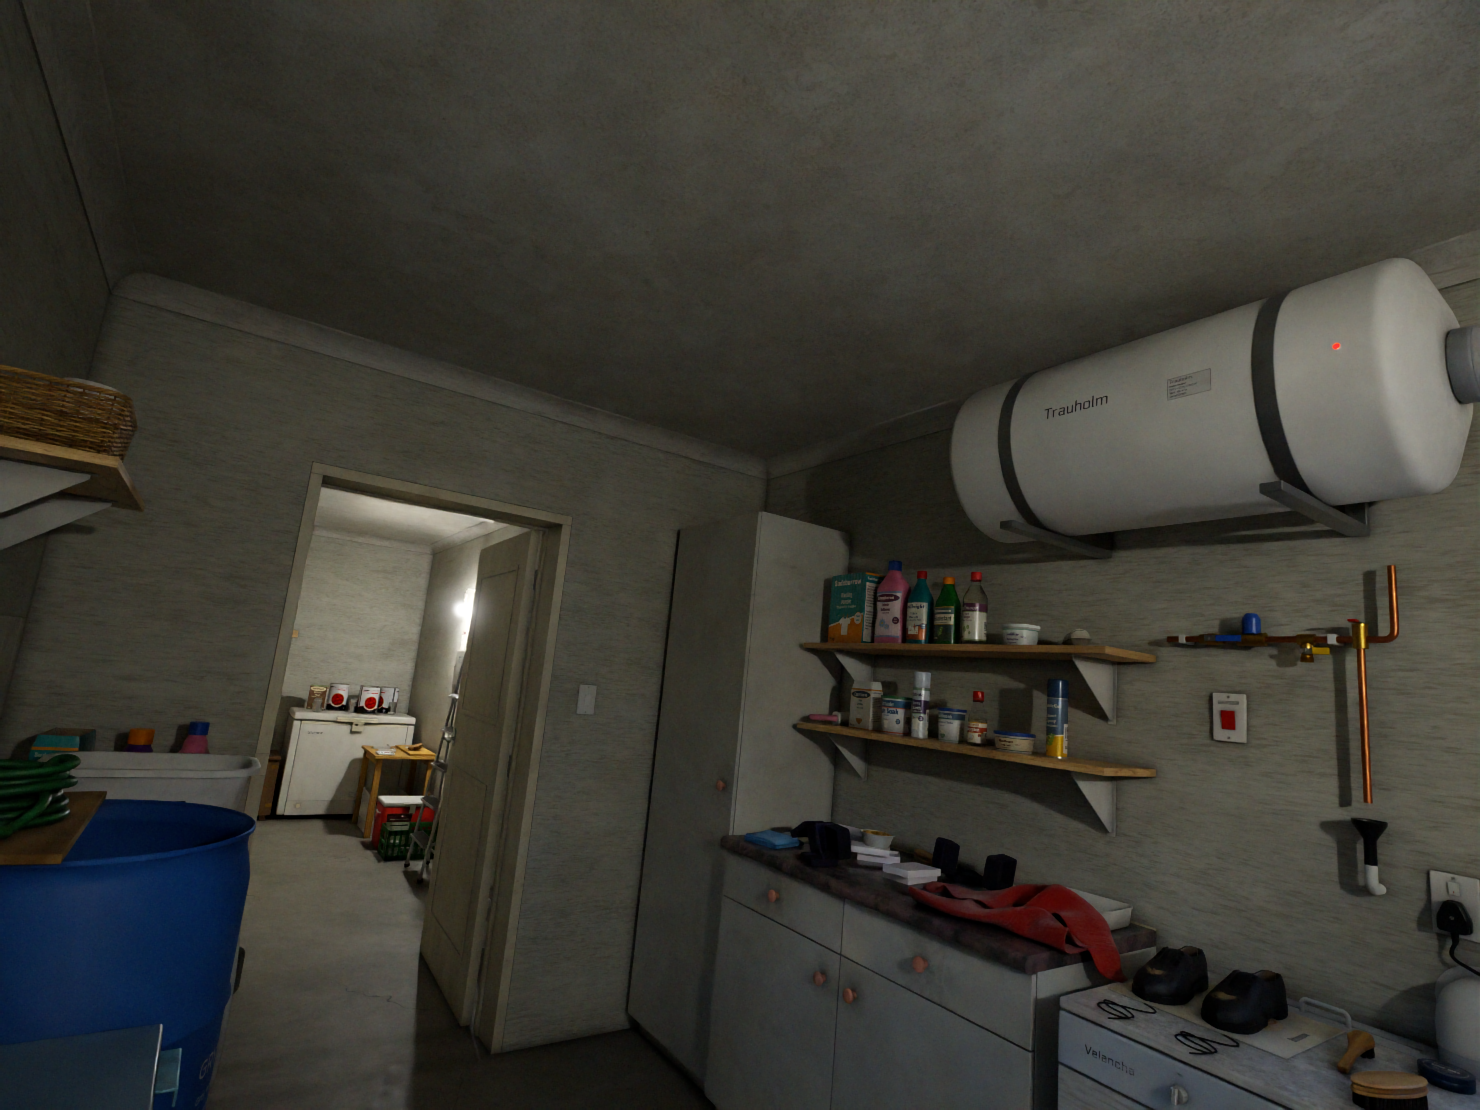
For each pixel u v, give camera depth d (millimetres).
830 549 3078
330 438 2648
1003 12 1194
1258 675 1841
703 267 2011
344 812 6367
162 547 2354
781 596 2914
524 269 2107
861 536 3099
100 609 2257
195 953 1353
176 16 1353
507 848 2987
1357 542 1724
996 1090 1656
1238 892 1797
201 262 2240
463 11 1286
